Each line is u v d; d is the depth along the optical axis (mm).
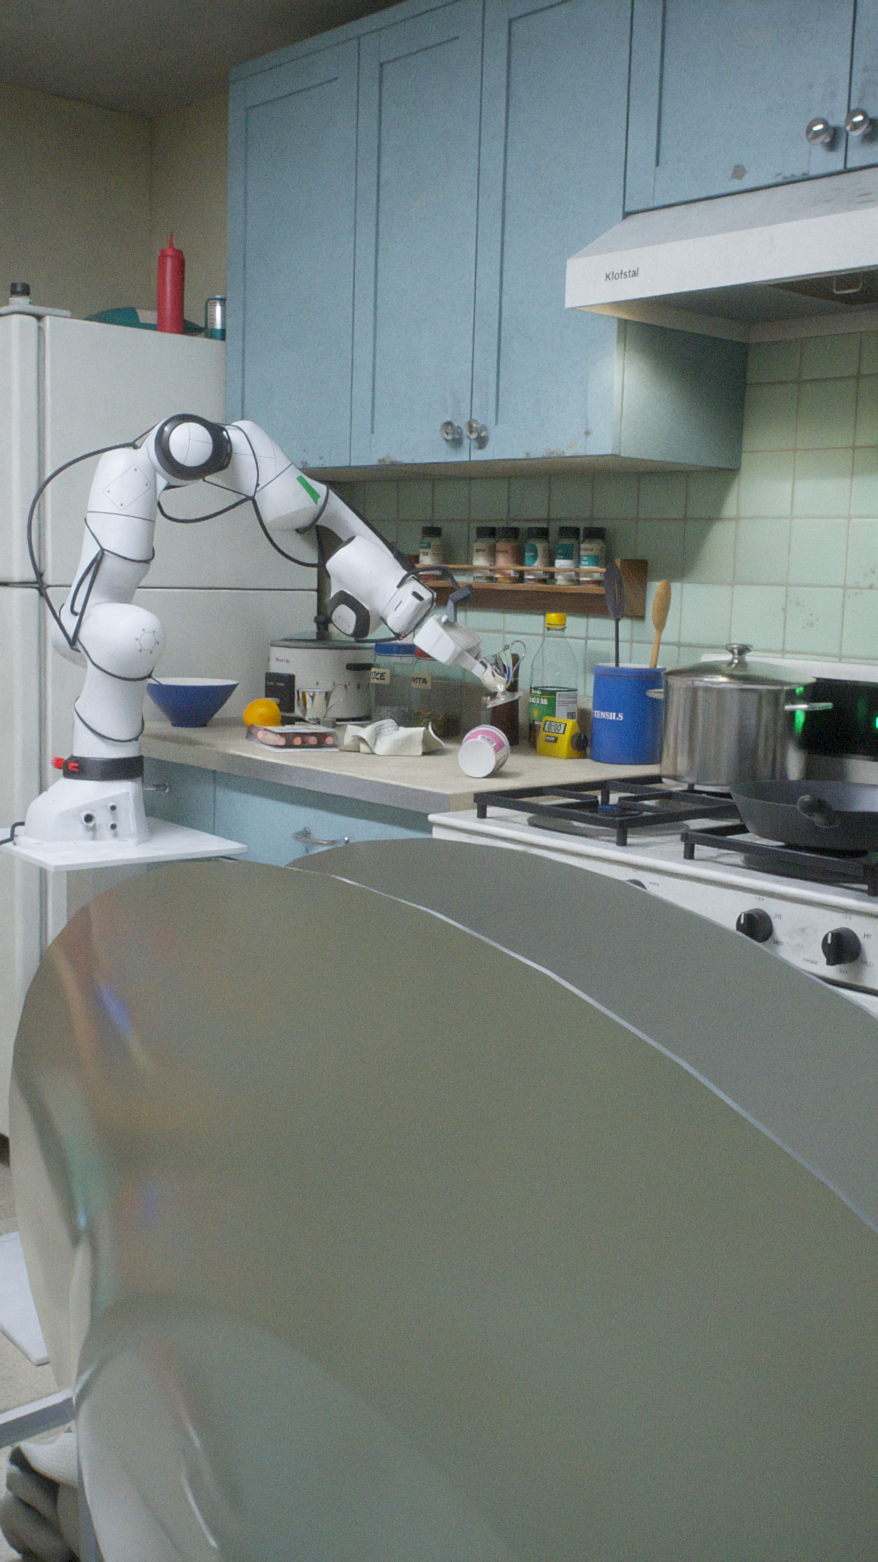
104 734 2500
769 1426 142
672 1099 145
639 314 2337
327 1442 179
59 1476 474
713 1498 146
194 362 3051
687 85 2211
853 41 2008
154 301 3826
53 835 2466
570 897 192
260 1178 190
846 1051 167
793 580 2502
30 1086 261
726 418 2521
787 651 2520
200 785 2726
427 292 2640
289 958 184
